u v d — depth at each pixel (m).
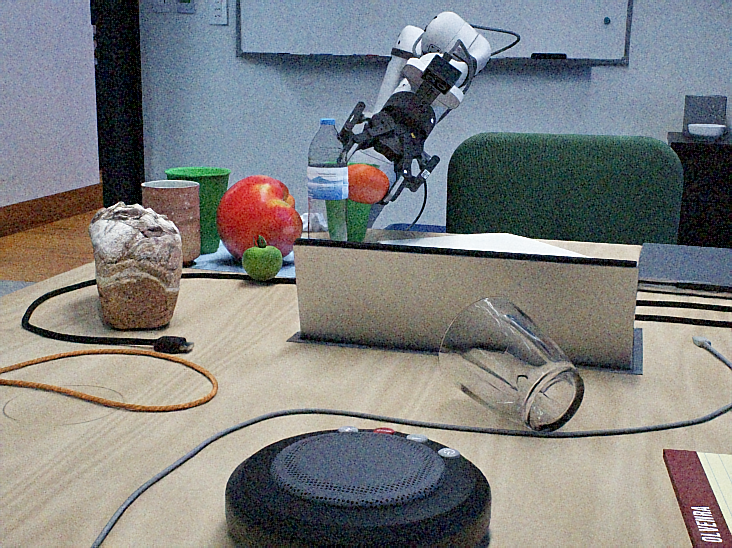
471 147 1.873
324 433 0.620
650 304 1.069
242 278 1.157
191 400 0.765
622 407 0.766
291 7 3.612
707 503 0.593
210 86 3.768
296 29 3.624
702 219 3.026
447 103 1.364
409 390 0.795
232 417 0.731
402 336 0.899
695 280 1.118
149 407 0.738
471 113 3.538
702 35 3.293
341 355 0.882
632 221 1.864
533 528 0.570
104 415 0.731
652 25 3.326
